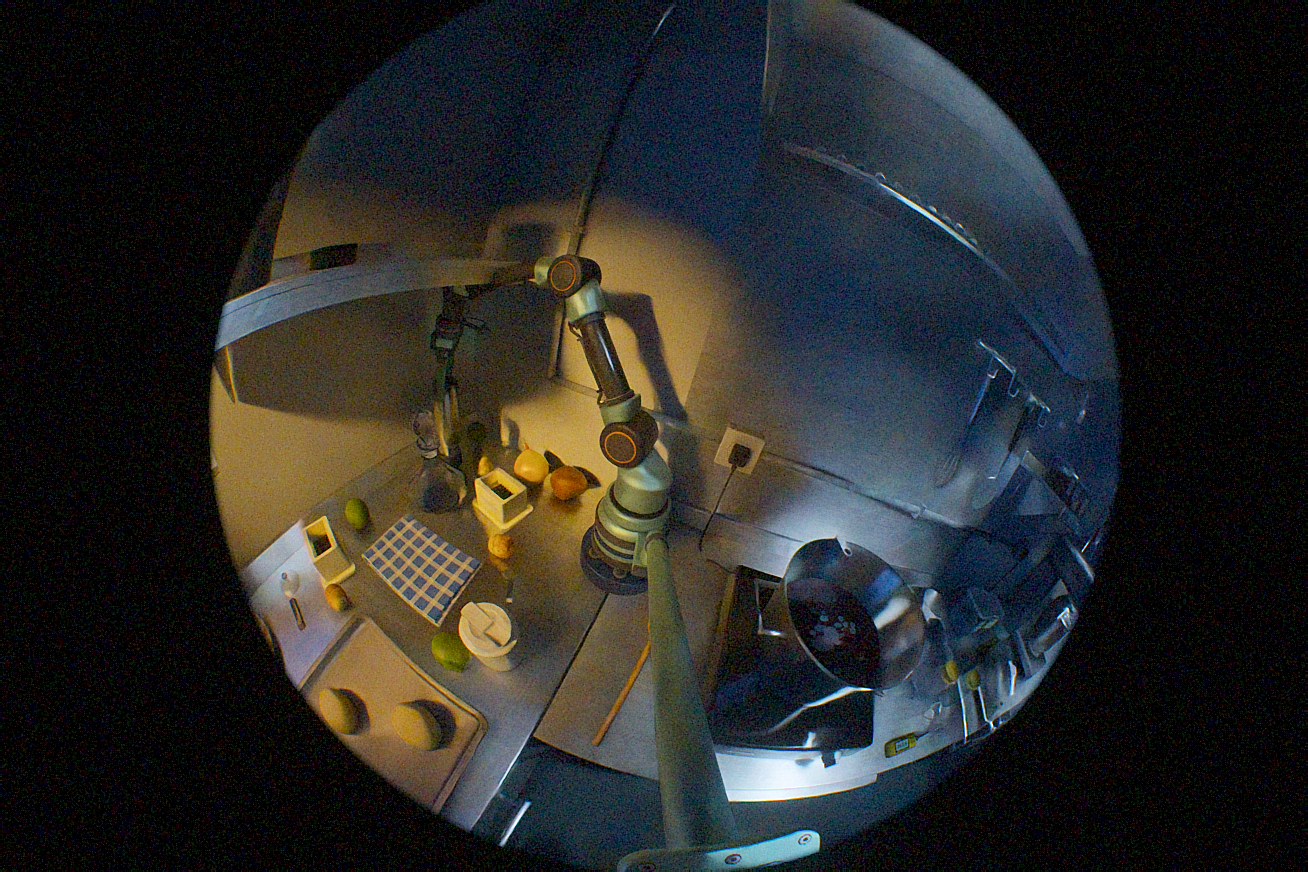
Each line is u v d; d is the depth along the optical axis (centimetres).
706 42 26.8
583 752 21.8
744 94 33.2
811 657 24.2
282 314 9.2
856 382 51.0
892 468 54.6
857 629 36.3
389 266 21.8
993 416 41.5
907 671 20.6
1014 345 33.7
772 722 25.7
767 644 33.3
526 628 38.3
